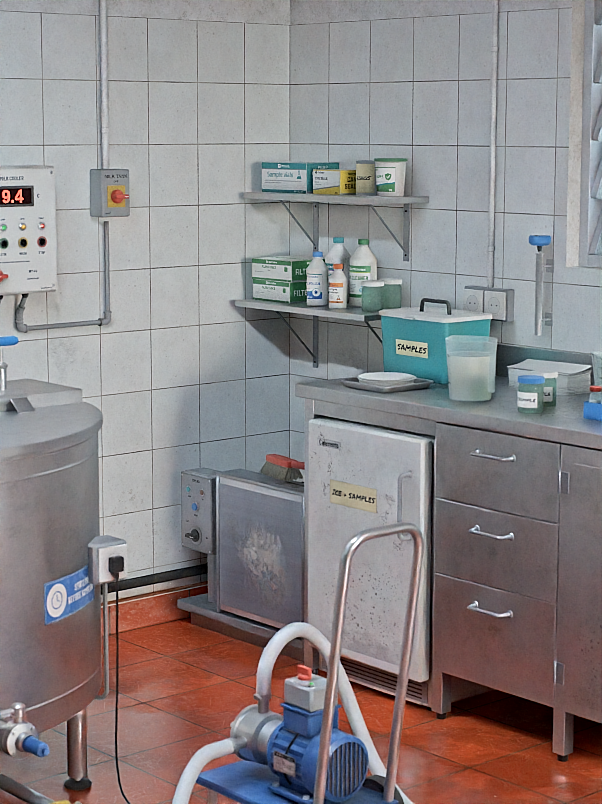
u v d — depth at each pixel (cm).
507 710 515.9
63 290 563.5
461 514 489.6
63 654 428.5
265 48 605.7
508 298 544.2
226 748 416.2
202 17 586.9
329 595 532.3
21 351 555.9
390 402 505.0
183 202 590.5
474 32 548.0
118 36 566.1
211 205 598.3
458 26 552.8
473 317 535.2
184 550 607.8
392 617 512.4
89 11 557.9
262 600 568.6
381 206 586.4
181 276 593.5
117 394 581.9
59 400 467.8
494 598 483.3
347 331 604.8
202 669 554.2
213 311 604.1
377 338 575.6
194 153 591.1
